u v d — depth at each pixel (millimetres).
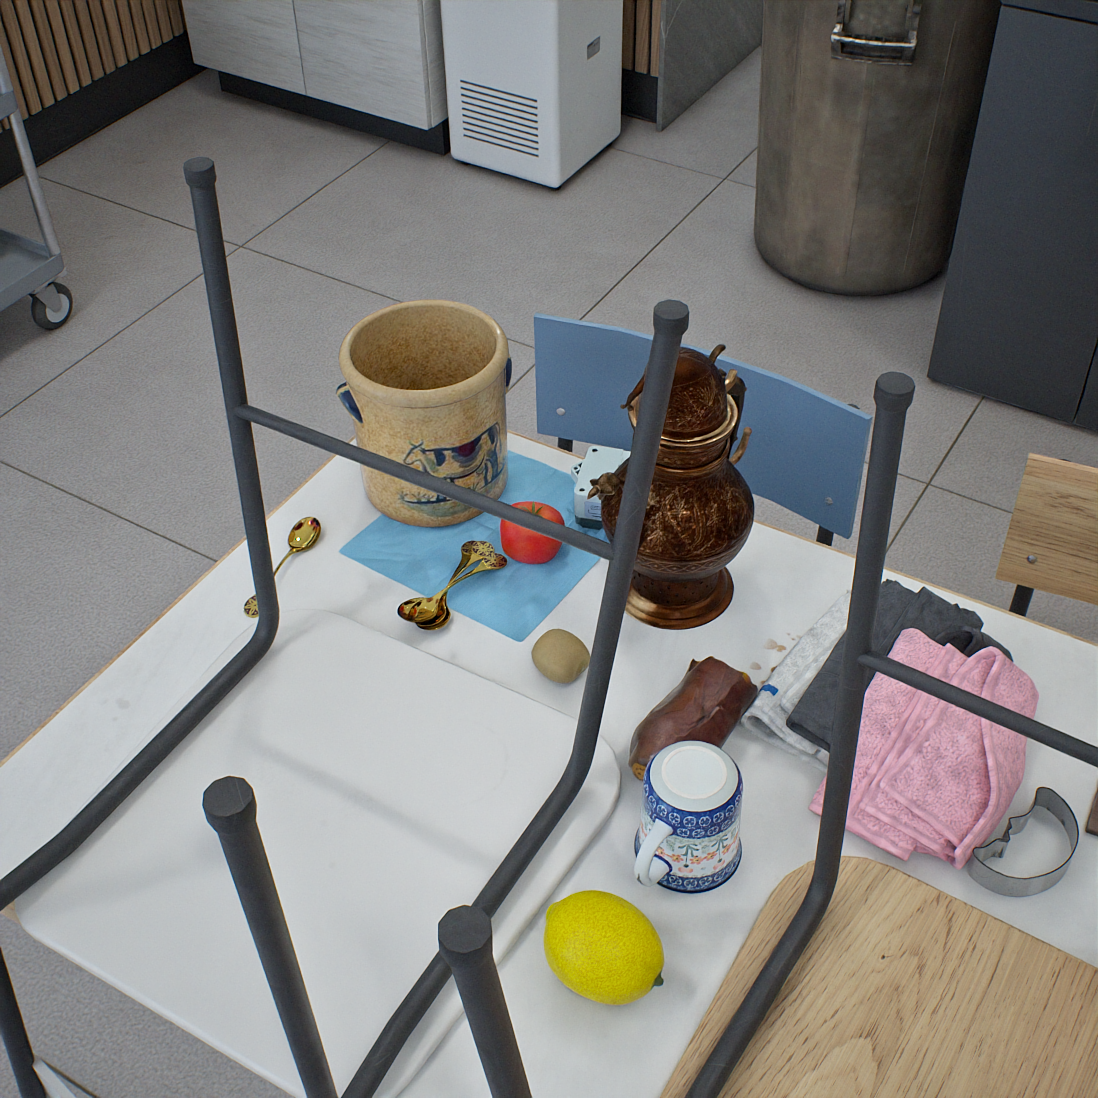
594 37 3248
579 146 3369
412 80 3334
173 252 3215
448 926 584
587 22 3197
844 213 2876
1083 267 2491
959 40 2621
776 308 3012
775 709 1218
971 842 1105
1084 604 2368
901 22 2579
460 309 1407
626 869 1135
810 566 1382
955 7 2568
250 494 1205
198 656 1310
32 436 2741
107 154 3555
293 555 1406
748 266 3132
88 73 3544
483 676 1286
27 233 3286
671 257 3164
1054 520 1463
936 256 2999
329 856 1135
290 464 2667
